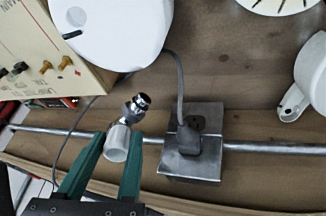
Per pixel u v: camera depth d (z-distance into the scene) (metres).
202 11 0.184
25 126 0.439
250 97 0.272
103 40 0.178
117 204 0.105
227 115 0.303
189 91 0.296
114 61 0.199
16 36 0.207
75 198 0.128
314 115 0.249
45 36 0.197
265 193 0.212
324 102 0.155
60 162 0.360
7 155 0.405
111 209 0.102
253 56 0.212
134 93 0.338
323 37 0.145
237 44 0.205
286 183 0.210
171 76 0.277
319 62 0.141
